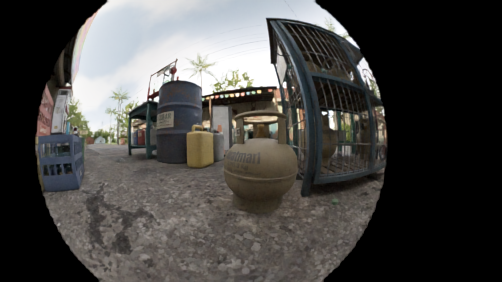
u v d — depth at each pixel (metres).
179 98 1.016
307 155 0.297
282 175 0.222
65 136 0.155
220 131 1.597
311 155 0.279
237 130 0.337
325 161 0.345
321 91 0.328
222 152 1.226
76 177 0.204
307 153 0.298
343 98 0.263
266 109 5.796
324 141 0.329
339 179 0.194
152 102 1.206
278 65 0.528
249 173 0.249
